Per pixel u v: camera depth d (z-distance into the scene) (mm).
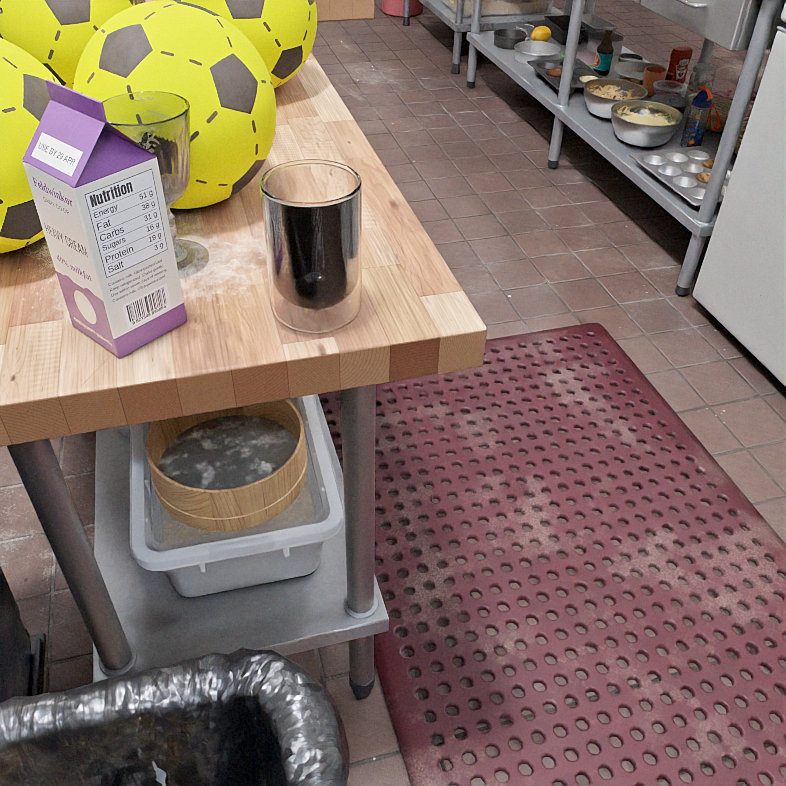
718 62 4111
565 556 1578
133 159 549
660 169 2391
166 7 701
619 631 1430
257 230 786
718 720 1301
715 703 1331
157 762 560
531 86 3016
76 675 1353
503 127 3330
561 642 1411
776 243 1880
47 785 515
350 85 3691
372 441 924
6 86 627
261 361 622
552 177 2955
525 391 1955
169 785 585
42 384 594
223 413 1237
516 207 2756
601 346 2108
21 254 741
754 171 1912
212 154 716
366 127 3294
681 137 2648
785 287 1875
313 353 632
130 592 1173
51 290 694
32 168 549
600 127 2699
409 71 3868
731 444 1842
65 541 882
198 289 700
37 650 1276
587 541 1591
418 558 1549
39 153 545
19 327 650
